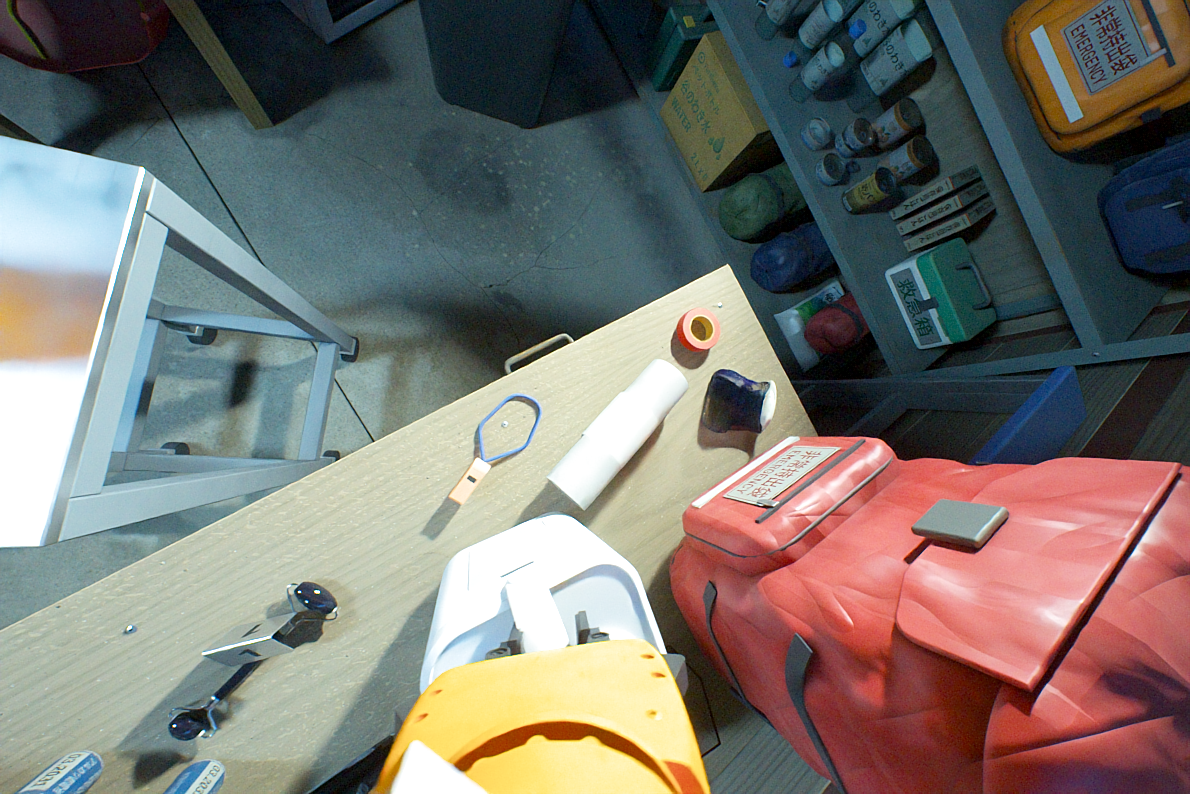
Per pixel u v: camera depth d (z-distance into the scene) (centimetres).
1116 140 91.6
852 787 28.8
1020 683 18.9
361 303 114.3
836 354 162.4
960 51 75.8
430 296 120.8
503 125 134.7
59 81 97.1
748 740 54.2
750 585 37.0
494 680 15.5
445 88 122.4
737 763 53.3
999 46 78.0
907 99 113.8
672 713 12.7
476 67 113.9
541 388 49.7
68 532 35.0
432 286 121.3
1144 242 77.7
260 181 109.1
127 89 101.4
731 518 41.0
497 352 125.8
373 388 113.0
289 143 112.4
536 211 135.4
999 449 65.8
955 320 107.9
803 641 29.6
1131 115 69.0
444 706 14.1
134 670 34.8
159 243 40.9
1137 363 86.8
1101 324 79.9
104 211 36.5
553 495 48.8
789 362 153.5
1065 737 17.6
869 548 33.1
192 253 48.0
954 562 26.9
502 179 132.5
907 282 113.7
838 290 158.5
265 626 36.4
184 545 36.8
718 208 149.8
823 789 46.2
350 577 40.8
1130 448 67.4
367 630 40.8
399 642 41.7
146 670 35.0
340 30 117.3
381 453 43.0
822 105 117.2
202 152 105.3
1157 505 25.0
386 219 119.0
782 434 61.8
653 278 148.2
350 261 114.5
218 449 99.8
